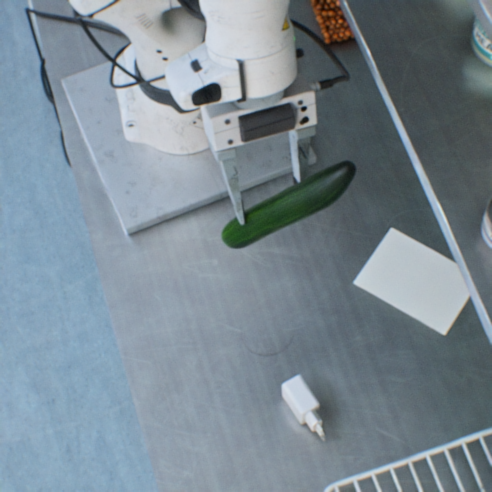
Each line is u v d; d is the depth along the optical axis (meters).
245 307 1.531
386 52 1.234
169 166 1.623
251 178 1.608
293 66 1.096
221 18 1.034
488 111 1.191
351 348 1.496
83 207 1.617
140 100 1.572
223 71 1.071
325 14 1.744
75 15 1.378
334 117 1.677
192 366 1.492
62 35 1.776
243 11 1.022
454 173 1.154
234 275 1.555
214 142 1.135
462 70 1.219
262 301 1.535
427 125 1.184
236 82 1.074
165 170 1.620
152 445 1.440
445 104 1.197
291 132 1.188
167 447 1.438
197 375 1.485
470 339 1.495
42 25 1.788
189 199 1.595
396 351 1.491
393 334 1.504
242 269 1.559
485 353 1.485
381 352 1.492
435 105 1.197
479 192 1.142
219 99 1.086
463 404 1.451
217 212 1.605
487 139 1.174
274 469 1.419
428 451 1.390
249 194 1.617
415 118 1.189
